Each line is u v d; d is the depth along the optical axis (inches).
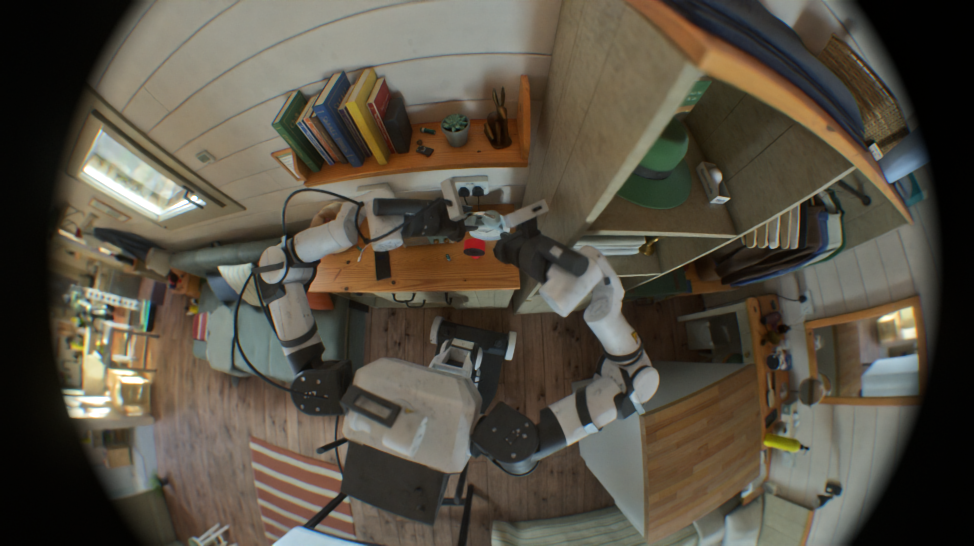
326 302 50.44
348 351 55.45
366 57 16.73
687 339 66.67
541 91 22.28
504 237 21.12
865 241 16.14
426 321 68.84
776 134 11.06
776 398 32.73
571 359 65.72
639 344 16.07
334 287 39.55
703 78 14.79
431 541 47.29
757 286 47.85
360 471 12.91
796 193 10.44
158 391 50.99
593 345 66.89
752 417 26.91
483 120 25.75
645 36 6.15
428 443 14.22
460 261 41.20
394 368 17.18
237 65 12.38
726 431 26.73
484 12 14.17
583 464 55.94
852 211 18.58
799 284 34.08
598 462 44.30
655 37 5.67
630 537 34.65
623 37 7.48
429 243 41.22
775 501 23.94
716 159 18.67
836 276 23.80
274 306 15.20
